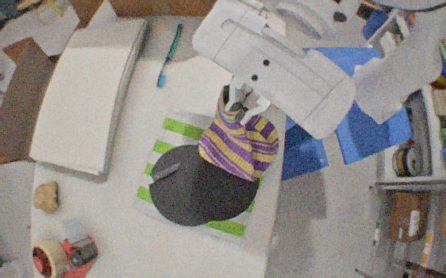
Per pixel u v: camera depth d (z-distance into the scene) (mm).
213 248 301
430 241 440
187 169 299
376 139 391
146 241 302
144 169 328
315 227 989
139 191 319
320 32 145
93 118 312
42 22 1342
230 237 304
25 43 386
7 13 1309
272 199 318
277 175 327
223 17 179
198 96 356
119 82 326
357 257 934
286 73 174
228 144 308
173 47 371
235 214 301
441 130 548
